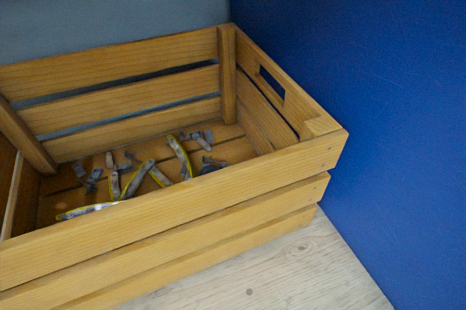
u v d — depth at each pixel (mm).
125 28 513
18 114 405
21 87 381
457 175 216
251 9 459
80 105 433
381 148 281
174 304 346
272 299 348
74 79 401
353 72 286
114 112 465
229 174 227
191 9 537
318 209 437
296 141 348
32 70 371
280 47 408
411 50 220
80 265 244
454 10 184
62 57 375
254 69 401
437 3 193
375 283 359
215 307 343
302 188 302
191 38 428
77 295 270
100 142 497
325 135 257
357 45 271
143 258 270
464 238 226
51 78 388
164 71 606
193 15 546
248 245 359
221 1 549
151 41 407
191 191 222
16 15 437
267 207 300
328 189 401
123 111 471
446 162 221
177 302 347
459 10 181
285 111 348
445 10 189
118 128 491
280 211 322
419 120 232
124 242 236
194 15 547
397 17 223
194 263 329
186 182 221
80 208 386
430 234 256
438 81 208
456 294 249
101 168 477
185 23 551
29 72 372
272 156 239
